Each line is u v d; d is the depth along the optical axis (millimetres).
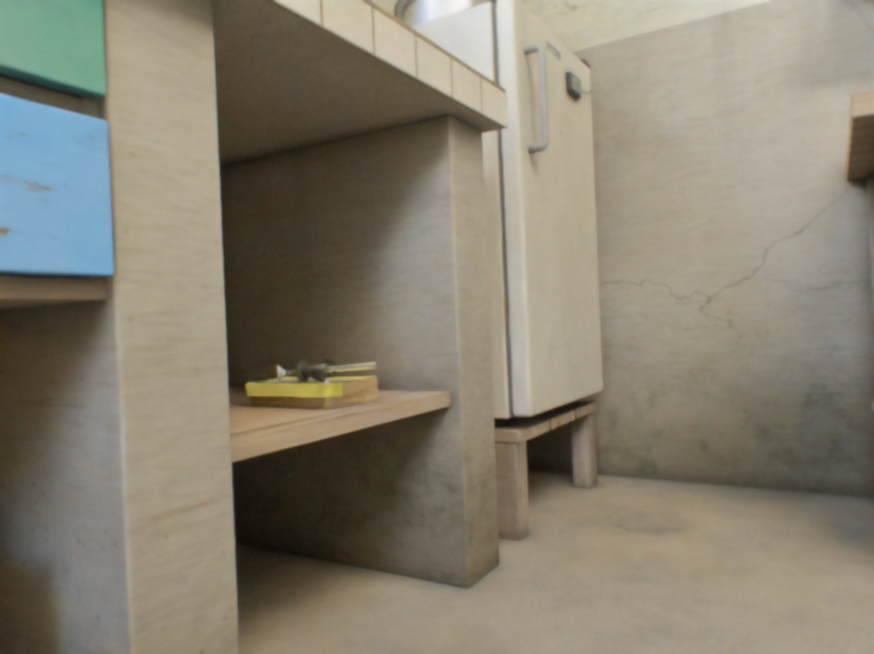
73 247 530
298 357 1265
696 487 1655
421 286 1117
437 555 1113
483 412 1148
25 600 657
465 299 1106
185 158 635
